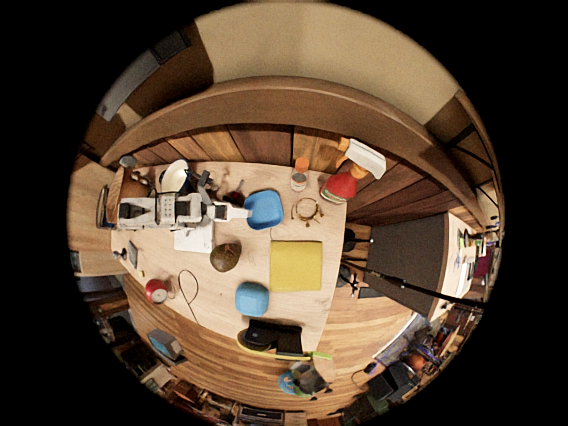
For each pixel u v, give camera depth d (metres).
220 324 0.321
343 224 0.368
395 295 0.617
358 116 0.136
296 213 0.375
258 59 0.092
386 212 0.658
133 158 0.318
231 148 0.343
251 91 0.124
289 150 0.328
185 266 0.353
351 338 0.981
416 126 0.110
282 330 0.306
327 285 0.341
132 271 0.341
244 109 0.158
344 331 1.005
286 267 0.346
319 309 0.330
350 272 1.095
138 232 0.373
